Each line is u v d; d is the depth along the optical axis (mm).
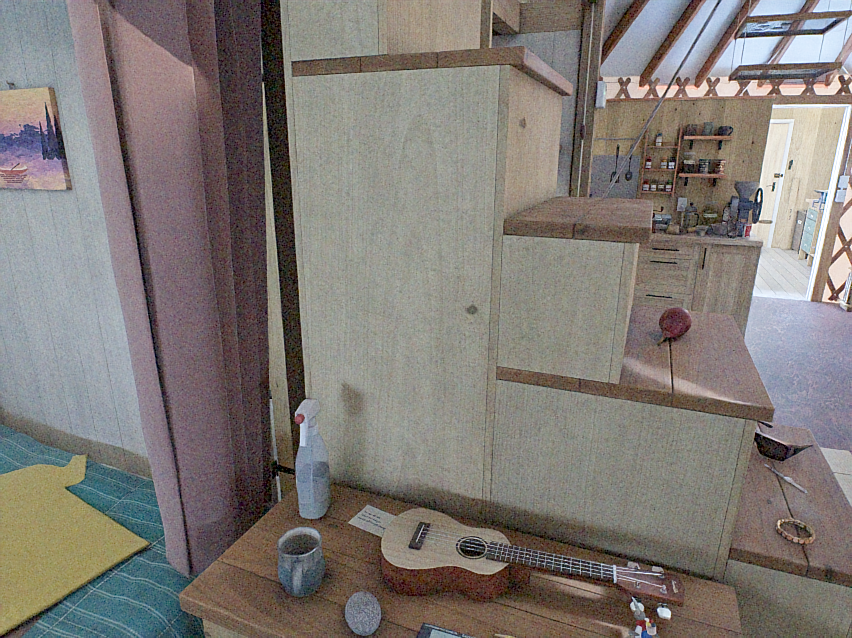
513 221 958
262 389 1306
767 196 8875
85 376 1789
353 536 1094
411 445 1179
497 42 2762
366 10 953
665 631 874
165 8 887
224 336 1109
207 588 959
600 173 4855
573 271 942
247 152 1139
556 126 1348
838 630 935
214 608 917
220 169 1026
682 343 1174
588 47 2598
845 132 5281
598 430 1005
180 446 1080
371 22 956
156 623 1123
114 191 948
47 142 1526
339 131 1038
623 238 895
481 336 1043
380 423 1194
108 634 1082
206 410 1088
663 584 892
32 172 1587
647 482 996
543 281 967
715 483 948
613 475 1018
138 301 999
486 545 984
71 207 1589
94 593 1197
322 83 1024
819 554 947
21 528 1374
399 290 1084
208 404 1088
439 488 1182
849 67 5086
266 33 1121
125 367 1695
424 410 1140
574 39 2624
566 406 1016
